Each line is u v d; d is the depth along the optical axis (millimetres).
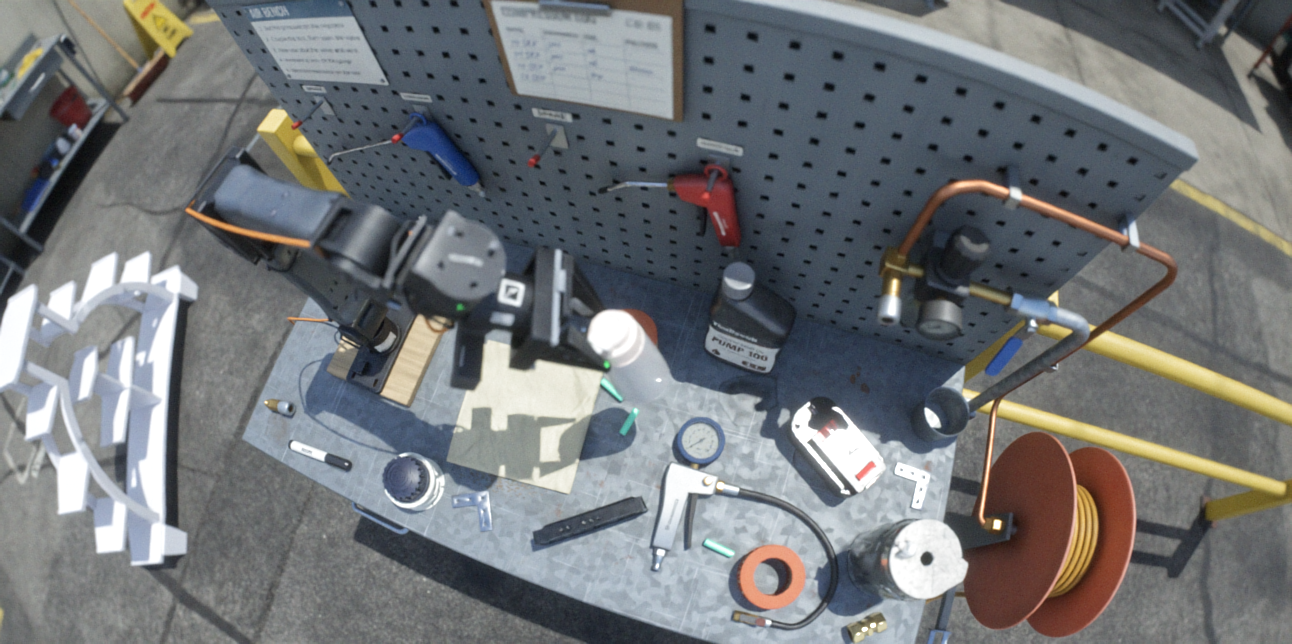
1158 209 1887
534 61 535
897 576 559
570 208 805
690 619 707
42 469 1739
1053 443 687
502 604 1497
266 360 1887
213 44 2980
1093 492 675
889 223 596
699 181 622
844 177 560
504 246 977
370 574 1547
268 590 1523
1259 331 1580
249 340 1930
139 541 1480
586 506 784
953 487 1529
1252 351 1549
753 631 692
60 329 1268
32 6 1941
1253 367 1519
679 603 717
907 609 680
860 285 732
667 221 755
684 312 899
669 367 863
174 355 1934
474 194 855
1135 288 1739
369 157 844
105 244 2284
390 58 601
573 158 690
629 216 775
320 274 665
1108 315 1705
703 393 842
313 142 853
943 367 825
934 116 439
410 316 904
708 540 739
